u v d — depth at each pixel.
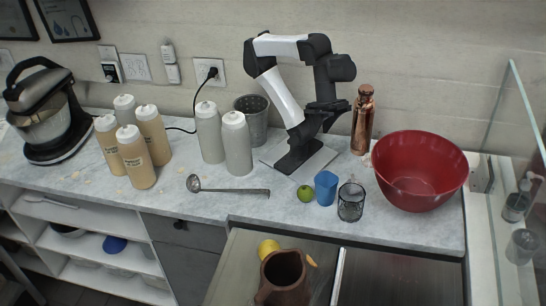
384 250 1.223
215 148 1.522
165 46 1.460
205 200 1.336
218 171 1.432
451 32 1.190
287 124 1.346
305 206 1.293
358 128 1.366
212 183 1.391
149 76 1.594
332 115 1.125
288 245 1.207
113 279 2.052
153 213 1.344
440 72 1.285
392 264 1.135
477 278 1.064
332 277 1.119
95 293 2.123
